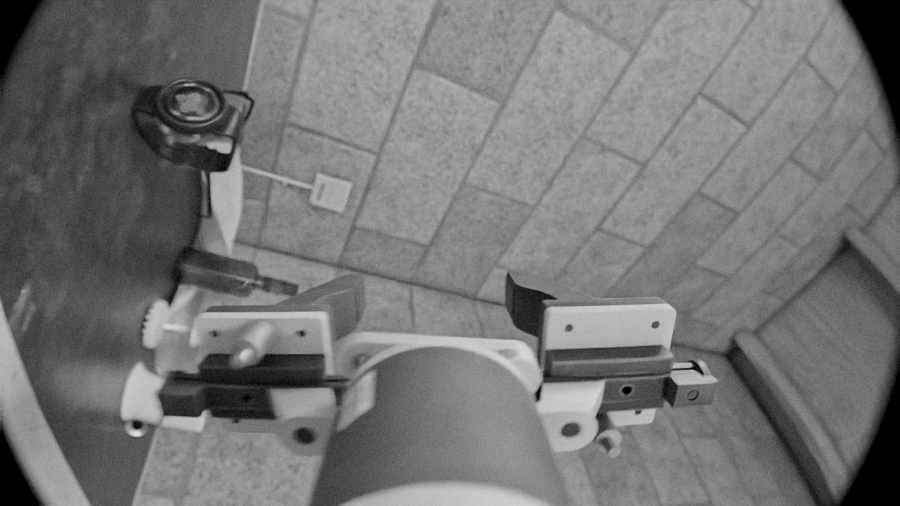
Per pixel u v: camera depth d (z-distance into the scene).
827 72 0.944
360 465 0.069
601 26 0.841
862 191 1.244
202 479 0.644
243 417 0.129
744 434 1.393
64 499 0.259
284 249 1.122
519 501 0.061
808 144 1.093
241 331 0.128
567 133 0.997
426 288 1.274
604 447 0.130
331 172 0.991
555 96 0.933
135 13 0.222
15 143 0.148
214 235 0.524
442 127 0.951
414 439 0.071
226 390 0.123
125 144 0.268
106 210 0.265
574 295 0.167
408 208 1.083
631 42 0.868
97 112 0.217
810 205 1.253
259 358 0.117
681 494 1.054
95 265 0.267
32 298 0.192
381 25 0.797
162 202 0.385
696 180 1.134
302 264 1.130
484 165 1.028
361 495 0.063
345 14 0.775
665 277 1.387
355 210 1.069
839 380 1.336
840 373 1.340
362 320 1.068
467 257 1.220
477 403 0.082
